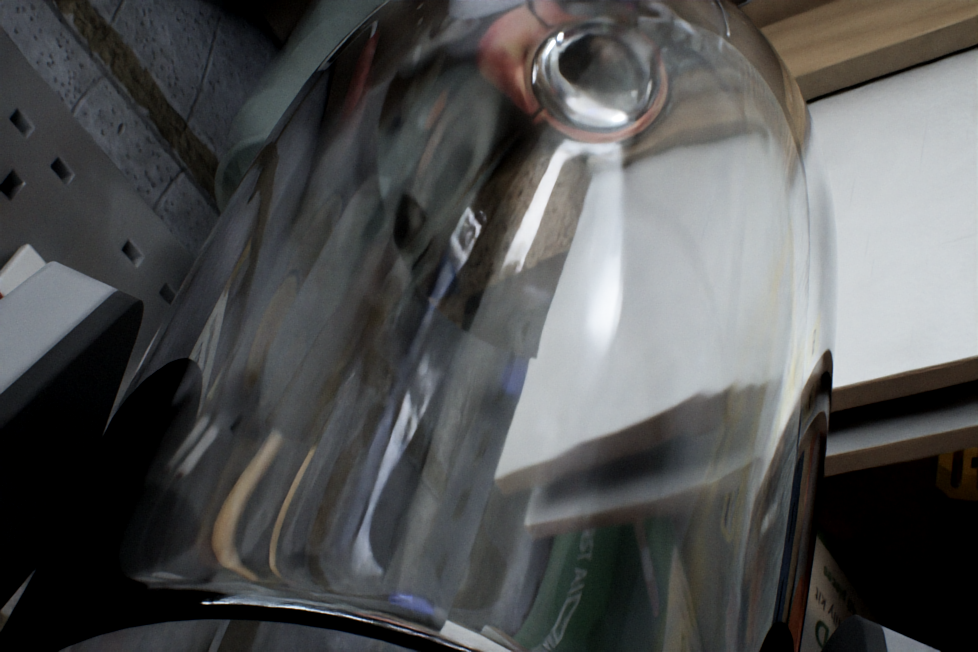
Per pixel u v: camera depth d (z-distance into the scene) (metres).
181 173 0.644
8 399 0.089
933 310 0.453
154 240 0.570
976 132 0.509
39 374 0.092
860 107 0.560
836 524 0.825
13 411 0.088
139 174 0.623
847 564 0.843
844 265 0.494
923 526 0.808
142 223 0.567
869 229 0.501
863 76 0.565
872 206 0.510
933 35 0.546
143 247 0.564
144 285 0.560
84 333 0.099
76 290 0.104
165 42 0.654
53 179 0.535
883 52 0.556
